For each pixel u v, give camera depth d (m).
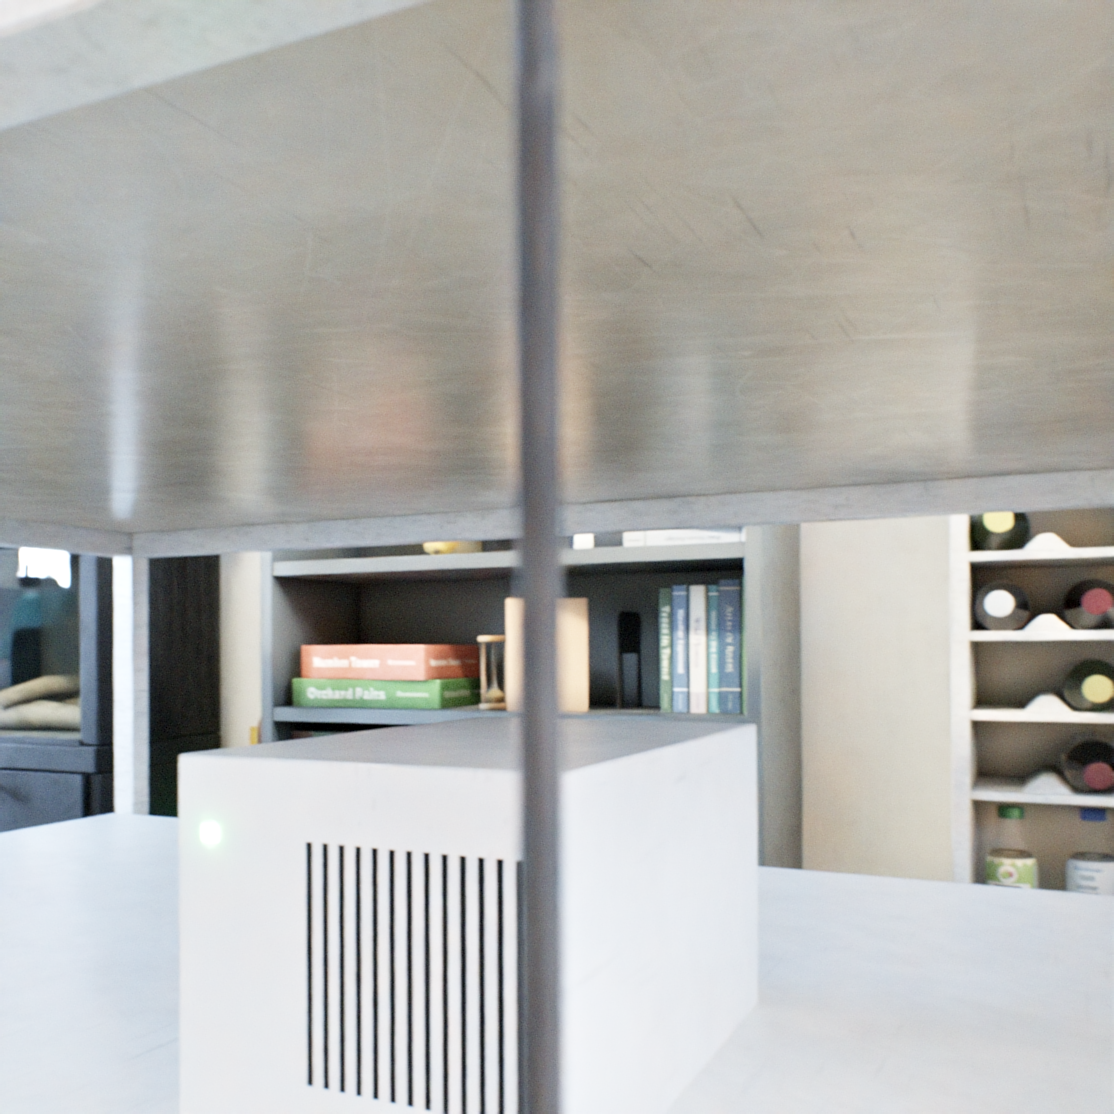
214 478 1.299
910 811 1.882
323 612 2.208
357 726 2.207
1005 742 1.795
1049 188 0.485
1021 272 0.594
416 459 1.175
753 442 1.086
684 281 0.606
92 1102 0.694
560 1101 0.134
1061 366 0.795
